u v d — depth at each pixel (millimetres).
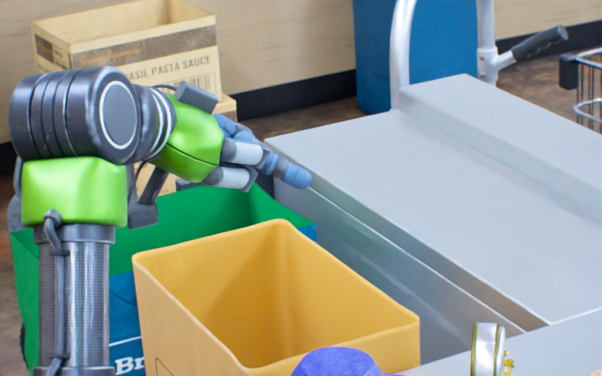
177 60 4031
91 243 1017
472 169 1906
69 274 1010
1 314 3534
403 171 1914
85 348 1007
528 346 1445
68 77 1022
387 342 1417
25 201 1020
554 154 1842
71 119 1005
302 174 1230
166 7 4313
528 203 1787
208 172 1135
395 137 2038
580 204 1776
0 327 3468
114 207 1019
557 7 5204
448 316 1685
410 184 1870
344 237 1895
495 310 1584
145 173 4098
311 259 1636
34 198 1011
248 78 4735
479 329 1249
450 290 1667
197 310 1676
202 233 1984
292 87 4815
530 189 1829
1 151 4428
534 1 5149
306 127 4677
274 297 1721
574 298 1537
